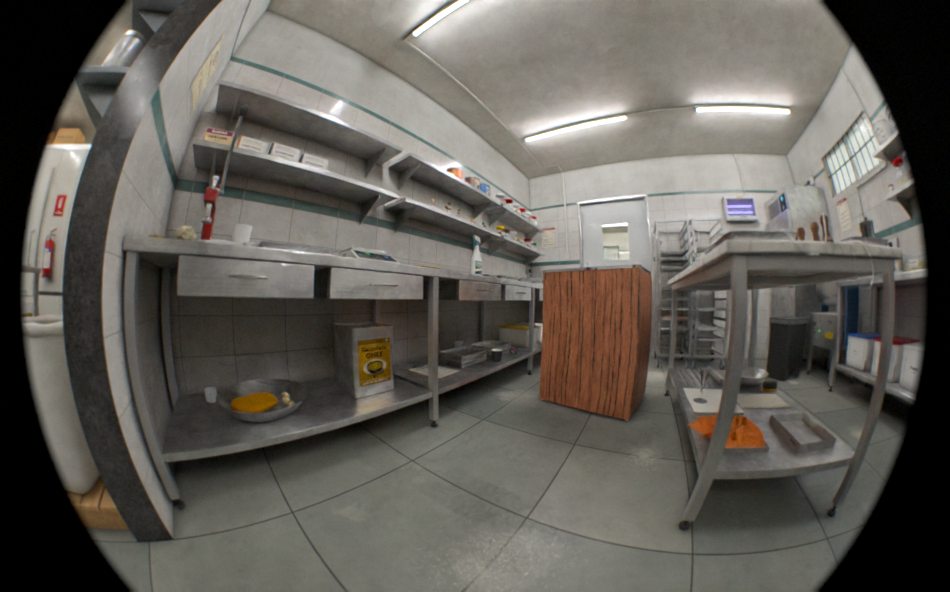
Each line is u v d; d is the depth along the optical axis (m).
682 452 0.800
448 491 0.764
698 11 0.561
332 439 1.018
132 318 0.278
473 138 2.567
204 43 0.268
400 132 1.763
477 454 1.024
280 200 1.108
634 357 1.231
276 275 0.668
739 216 1.906
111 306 0.198
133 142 0.171
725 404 0.412
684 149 2.226
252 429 0.623
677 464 0.731
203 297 0.792
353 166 1.470
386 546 0.476
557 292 1.617
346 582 0.319
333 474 0.763
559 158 3.053
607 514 0.576
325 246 1.358
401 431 1.200
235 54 0.639
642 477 0.721
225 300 0.890
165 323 0.594
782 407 0.531
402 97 1.739
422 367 1.713
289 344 1.174
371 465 0.873
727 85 1.046
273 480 0.619
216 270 0.505
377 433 1.149
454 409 1.527
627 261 2.965
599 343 1.393
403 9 0.995
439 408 1.533
